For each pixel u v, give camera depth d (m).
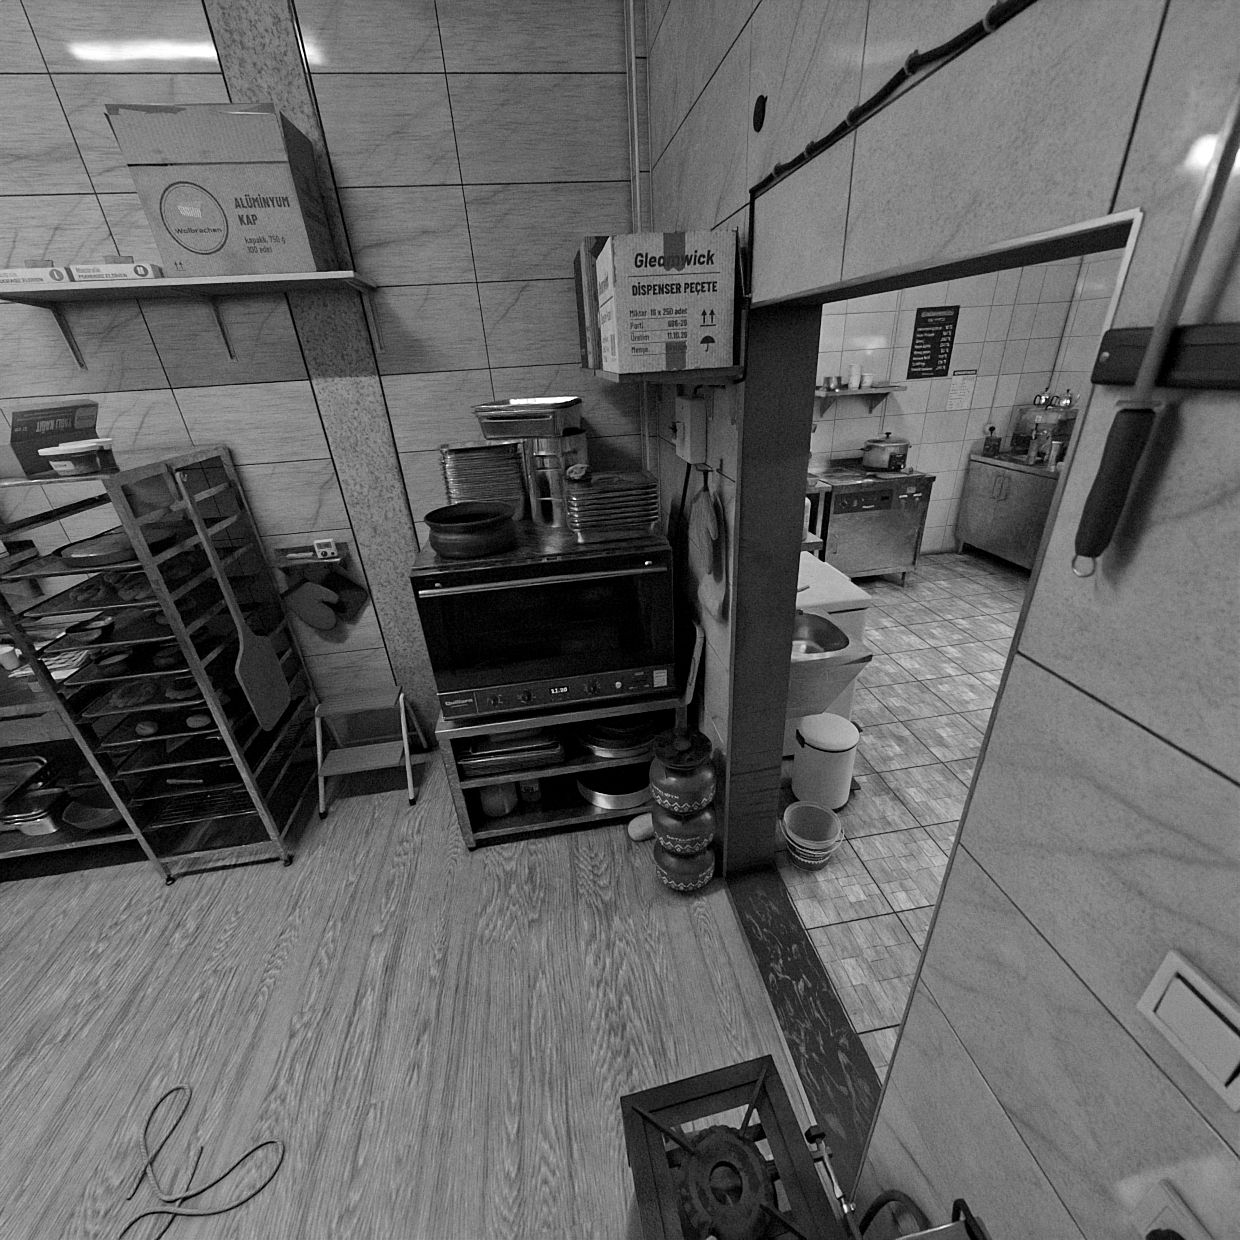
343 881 2.205
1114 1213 0.578
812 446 4.503
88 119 1.756
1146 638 0.479
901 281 0.877
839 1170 1.356
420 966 1.876
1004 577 4.555
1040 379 4.560
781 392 1.376
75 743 2.651
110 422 2.114
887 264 0.757
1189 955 0.474
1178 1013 0.477
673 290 1.197
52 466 1.604
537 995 1.770
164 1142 1.481
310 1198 1.364
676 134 1.614
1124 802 0.515
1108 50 0.453
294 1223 1.326
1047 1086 0.648
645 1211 0.936
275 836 2.216
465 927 1.997
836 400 4.372
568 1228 1.293
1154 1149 0.526
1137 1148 0.543
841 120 0.822
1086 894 0.566
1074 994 0.595
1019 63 0.532
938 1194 0.903
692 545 1.993
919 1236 0.666
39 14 1.646
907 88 0.683
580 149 1.981
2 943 2.041
